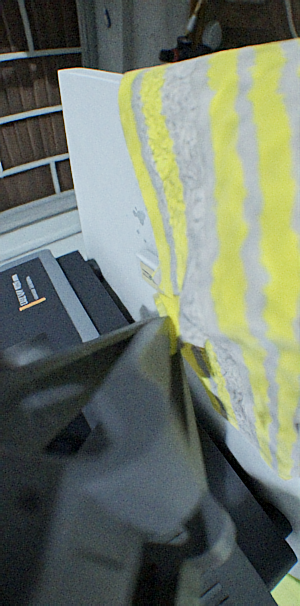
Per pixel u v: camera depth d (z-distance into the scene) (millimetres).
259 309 55
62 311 205
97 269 263
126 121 93
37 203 1060
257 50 59
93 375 73
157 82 80
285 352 60
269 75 51
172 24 627
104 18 603
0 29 584
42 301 210
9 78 688
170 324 99
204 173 70
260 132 50
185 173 79
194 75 71
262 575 108
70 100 153
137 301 207
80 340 190
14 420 55
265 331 57
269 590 106
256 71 54
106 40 649
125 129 94
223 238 63
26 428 57
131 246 171
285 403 74
